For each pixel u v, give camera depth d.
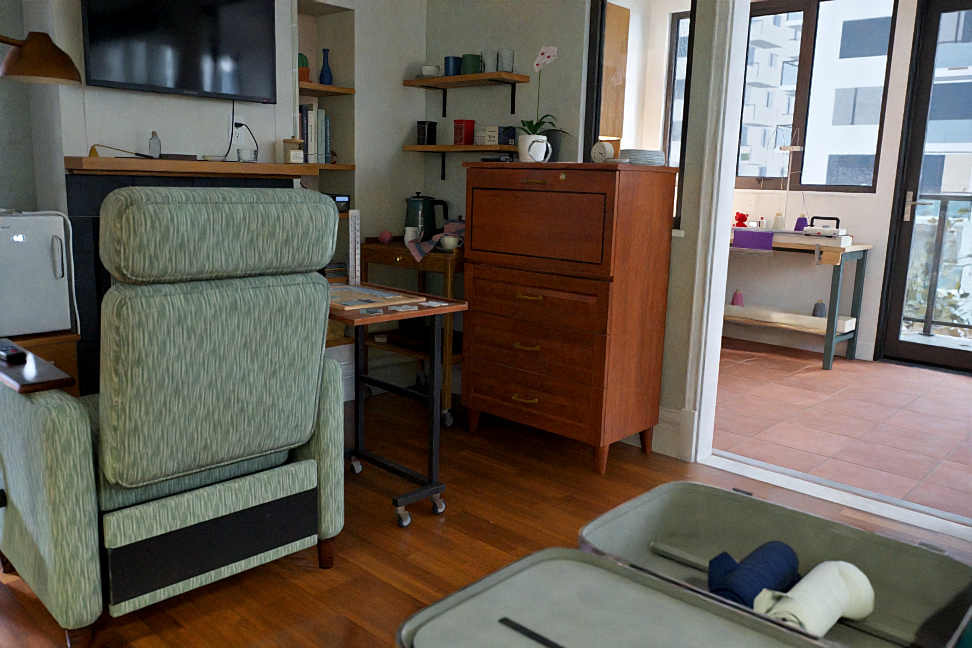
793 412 3.766
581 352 2.849
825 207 5.037
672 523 1.359
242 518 1.896
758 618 0.928
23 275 2.570
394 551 2.261
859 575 1.089
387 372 3.905
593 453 2.902
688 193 2.948
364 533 2.369
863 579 1.086
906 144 4.739
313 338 1.855
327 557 2.139
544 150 3.144
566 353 2.894
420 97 3.823
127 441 1.626
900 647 1.056
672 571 1.254
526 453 3.099
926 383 4.407
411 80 3.629
